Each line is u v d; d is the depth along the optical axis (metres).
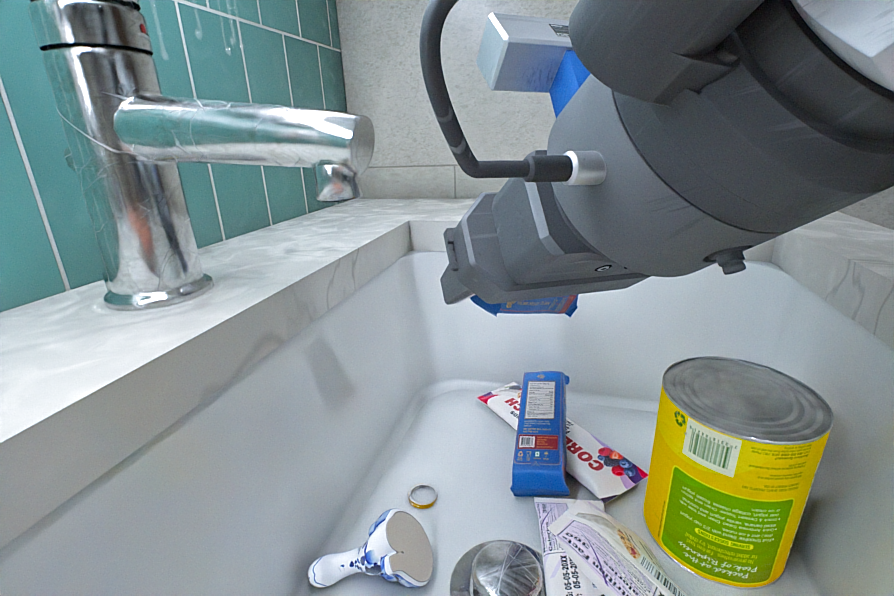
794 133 0.108
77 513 0.152
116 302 0.228
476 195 0.559
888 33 0.081
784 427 0.216
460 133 0.127
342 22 0.539
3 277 0.236
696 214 0.134
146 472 0.176
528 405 0.354
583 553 0.195
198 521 0.196
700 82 0.110
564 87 0.208
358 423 0.329
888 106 0.101
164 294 0.233
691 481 0.237
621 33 0.103
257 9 0.407
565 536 0.201
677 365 0.270
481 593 0.234
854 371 0.243
